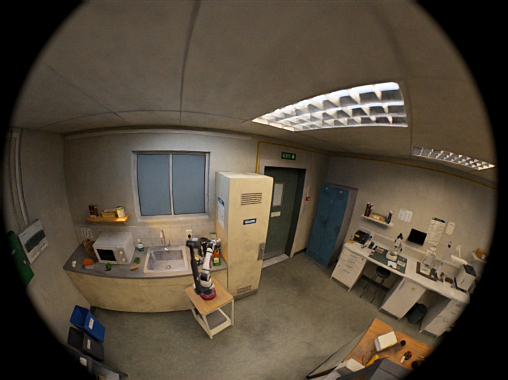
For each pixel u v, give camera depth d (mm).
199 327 1142
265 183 1496
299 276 2291
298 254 3023
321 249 2537
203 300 1021
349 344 527
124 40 145
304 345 887
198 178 1805
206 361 651
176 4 100
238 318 1391
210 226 1888
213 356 742
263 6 137
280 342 990
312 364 567
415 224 1168
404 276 867
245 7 142
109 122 877
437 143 391
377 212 1885
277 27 204
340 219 2211
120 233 1226
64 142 665
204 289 998
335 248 2324
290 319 1359
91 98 358
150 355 469
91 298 605
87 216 1009
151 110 827
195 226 1785
